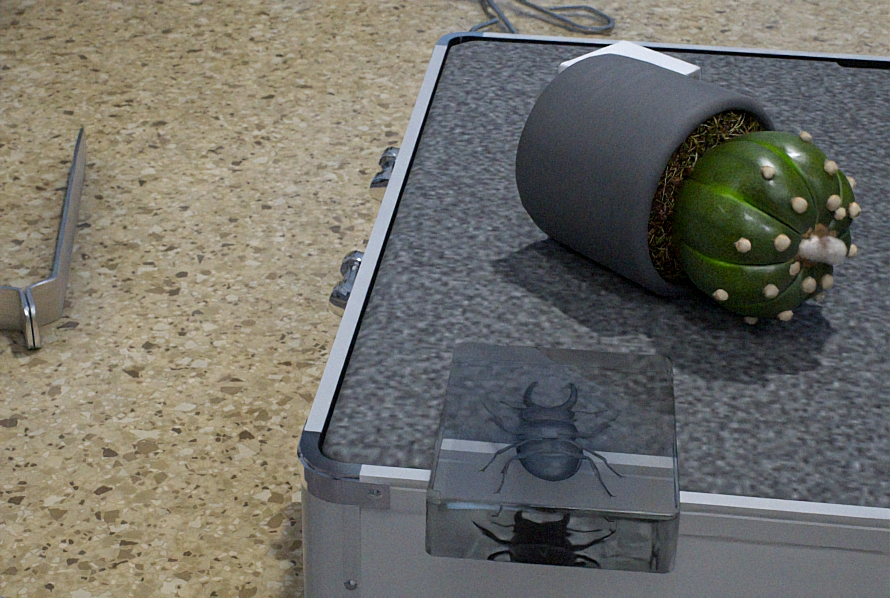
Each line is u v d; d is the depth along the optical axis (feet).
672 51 3.183
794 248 2.159
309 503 2.043
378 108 3.962
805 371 2.205
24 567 2.495
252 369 2.973
